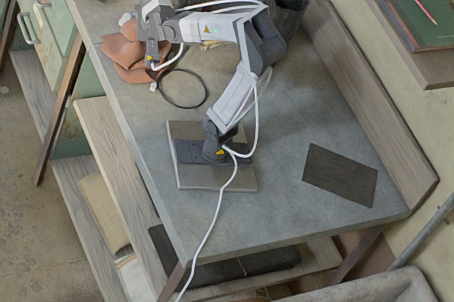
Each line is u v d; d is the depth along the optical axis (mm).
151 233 2721
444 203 2469
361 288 2514
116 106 2525
